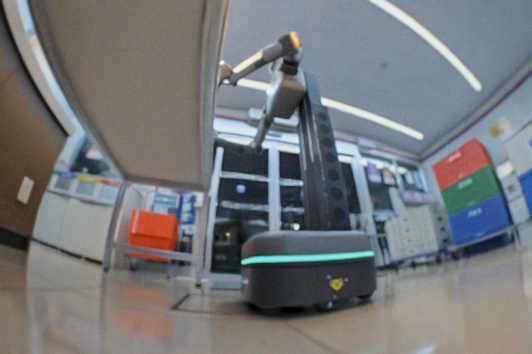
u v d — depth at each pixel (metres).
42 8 0.186
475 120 2.811
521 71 1.500
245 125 3.072
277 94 1.027
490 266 0.426
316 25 1.948
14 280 0.133
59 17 0.260
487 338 0.091
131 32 0.426
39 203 0.559
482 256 0.750
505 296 0.156
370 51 2.201
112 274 0.874
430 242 1.413
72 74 0.482
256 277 0.509
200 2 0.394
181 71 0.603
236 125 3.021
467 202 1.126
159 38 0.472
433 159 3.973
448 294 0.341
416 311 0.305
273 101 1.077
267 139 3.116
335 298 0.476
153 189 2.210
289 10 1.785
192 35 0.486
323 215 0.750
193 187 1.462
